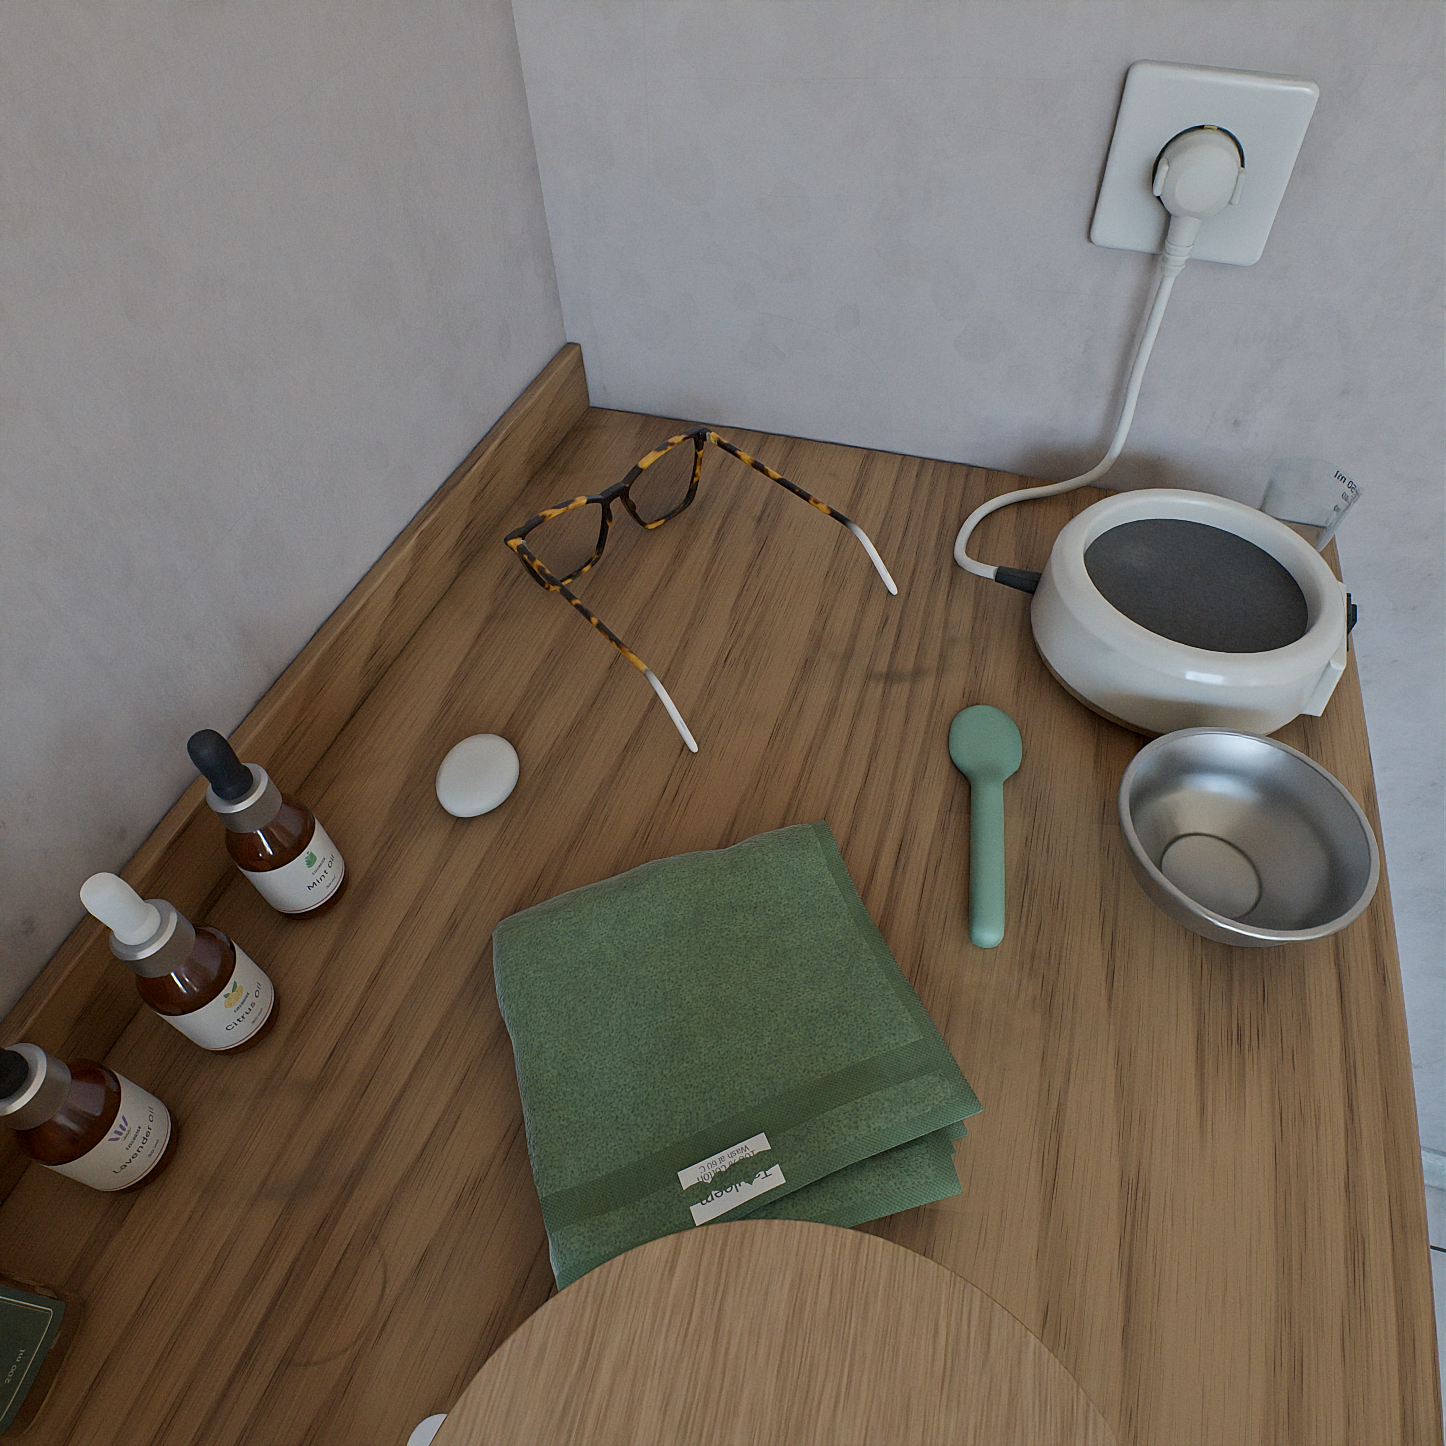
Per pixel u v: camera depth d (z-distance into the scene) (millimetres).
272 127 327
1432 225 390
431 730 436
